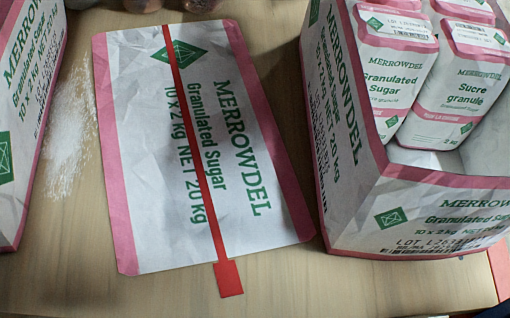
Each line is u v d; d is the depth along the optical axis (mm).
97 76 724
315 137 673
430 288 598
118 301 538
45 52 633
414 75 574
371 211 500
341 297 577
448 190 453
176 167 650
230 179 651
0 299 513
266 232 613
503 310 538
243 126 705
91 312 525
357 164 494
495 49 560
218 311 548
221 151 675
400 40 536
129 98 707
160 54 767
